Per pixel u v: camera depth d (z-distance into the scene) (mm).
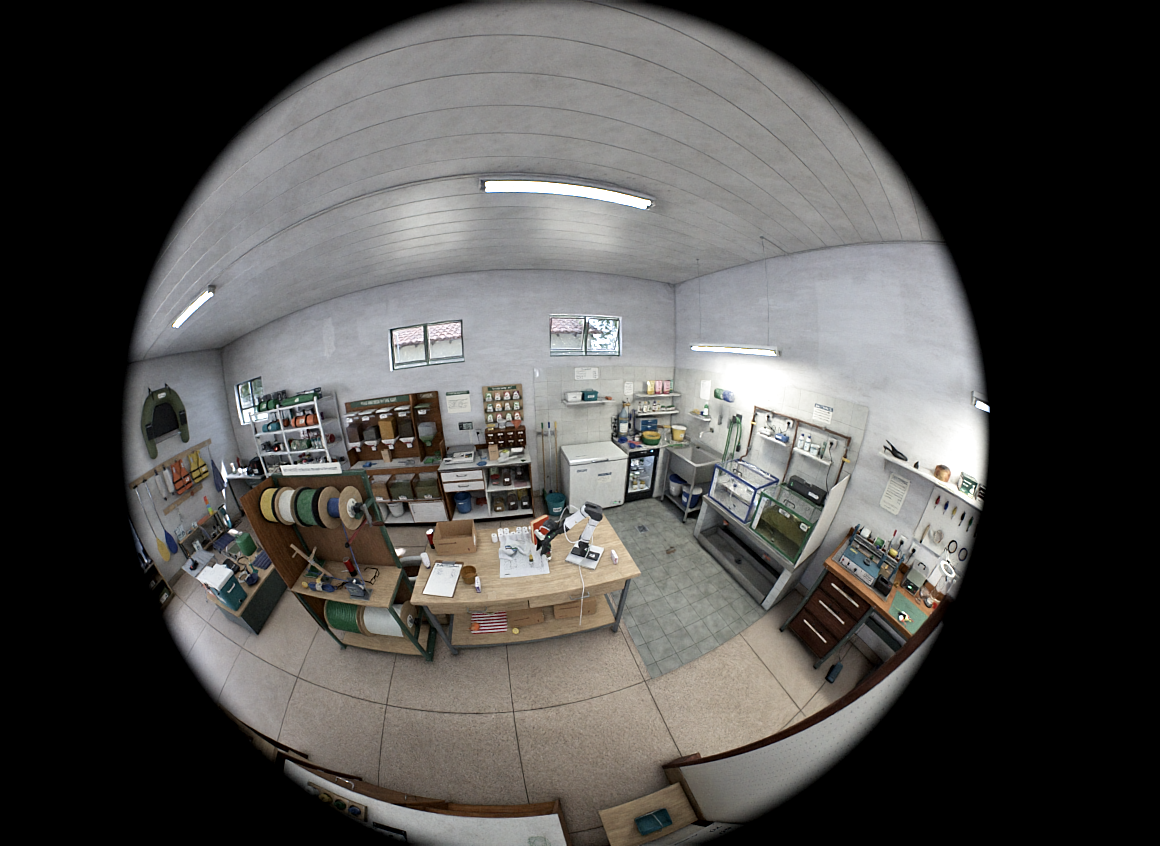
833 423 1358
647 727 858
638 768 568
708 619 1632
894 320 588
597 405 3735
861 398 1052
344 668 1022
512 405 3476
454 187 1079
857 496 1083
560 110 535
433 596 1235
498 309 3080
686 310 3281
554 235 1996
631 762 623
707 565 2272
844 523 1181
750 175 693
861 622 516
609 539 1771
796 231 1017
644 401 3874
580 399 3457
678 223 1542
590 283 3196
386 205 1051
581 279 3157
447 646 1531
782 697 661
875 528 843
